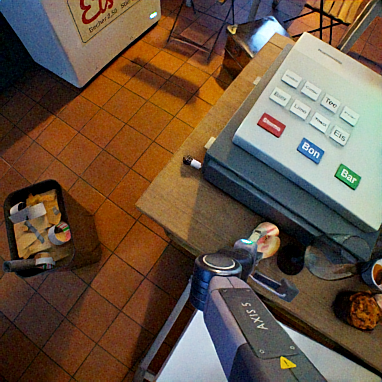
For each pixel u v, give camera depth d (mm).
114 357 1232
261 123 457
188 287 1240
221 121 637
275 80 471
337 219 456
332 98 453
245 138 460
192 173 591
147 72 1812
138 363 1229
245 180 482
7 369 1180
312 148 443
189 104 1733
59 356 1216
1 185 1502
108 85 1765
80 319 1286
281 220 500
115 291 1345
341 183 434
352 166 436
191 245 543
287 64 474
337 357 536
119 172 1560
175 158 601
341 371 526
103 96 1733
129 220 1472
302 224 465
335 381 519
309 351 540
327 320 497
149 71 1816
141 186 1538
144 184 1542
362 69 473
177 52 1888
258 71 698
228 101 658
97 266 1382
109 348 1246
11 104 1697
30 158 1568
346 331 490
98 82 1772
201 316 562
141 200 567
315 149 442
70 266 1030
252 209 549
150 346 1261
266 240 516
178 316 1318
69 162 1569
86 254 1085
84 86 1749
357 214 423
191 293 292
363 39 2079
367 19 1290
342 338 485
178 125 1677
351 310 445
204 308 253
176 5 2085
